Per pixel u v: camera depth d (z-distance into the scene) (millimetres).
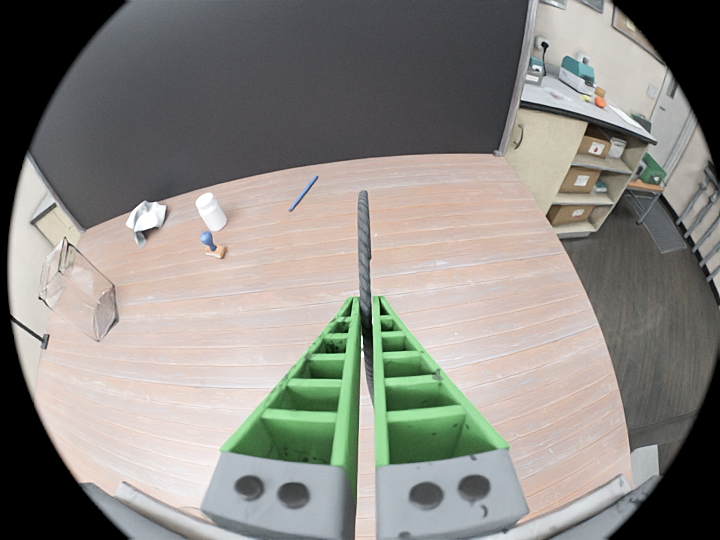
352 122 673
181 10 301
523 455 339
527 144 852
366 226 93
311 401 53
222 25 377
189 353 466
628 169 966
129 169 614
